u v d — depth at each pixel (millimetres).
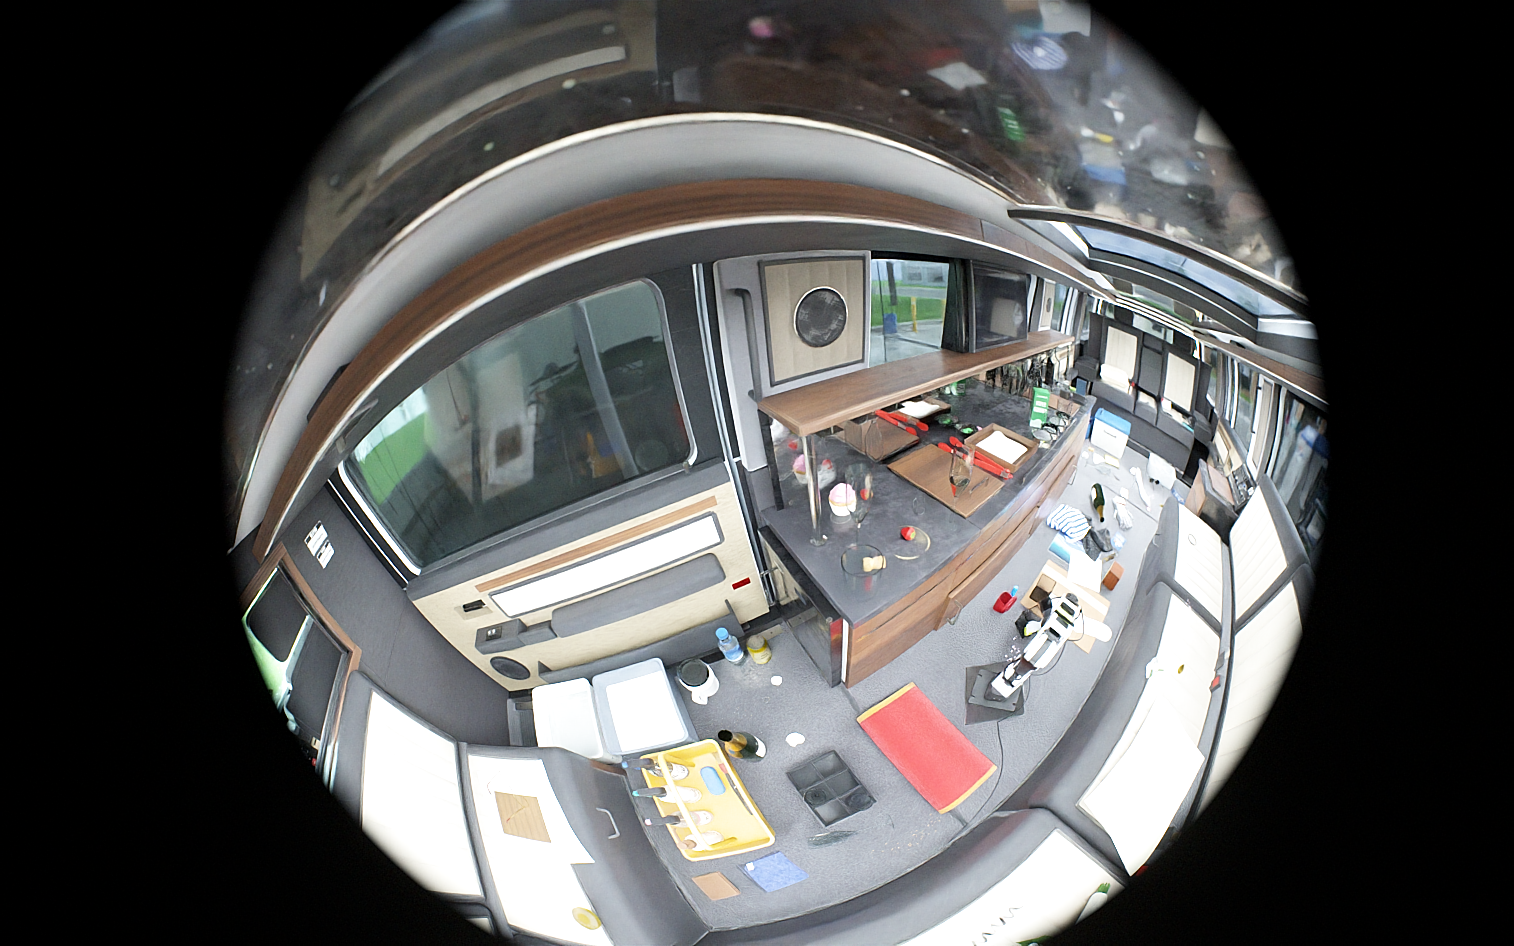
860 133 142
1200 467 409
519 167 82
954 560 705
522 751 322
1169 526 449
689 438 800
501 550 596
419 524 472
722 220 200
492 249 125
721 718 769
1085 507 1140
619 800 395
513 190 105
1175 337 774
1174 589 281
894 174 246
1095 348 1813
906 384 666
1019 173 141
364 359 75
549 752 351
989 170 162
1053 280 1042
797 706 787
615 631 839
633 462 765
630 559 761
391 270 61
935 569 614
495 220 127
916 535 702
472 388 450
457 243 114
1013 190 193
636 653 819
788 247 489
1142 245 201
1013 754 409
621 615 720
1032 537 1126
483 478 563
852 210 233
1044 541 1081
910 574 611
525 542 623
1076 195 122
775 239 375
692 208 184
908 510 780
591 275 293
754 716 770
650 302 571
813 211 221
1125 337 1354
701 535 831
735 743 528
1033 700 541
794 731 710
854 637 620
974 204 315
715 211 192
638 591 751
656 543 780
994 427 1027
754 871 248
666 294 549
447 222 79
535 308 344
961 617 931
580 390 606
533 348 493
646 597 740
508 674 692
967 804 326
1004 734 490
